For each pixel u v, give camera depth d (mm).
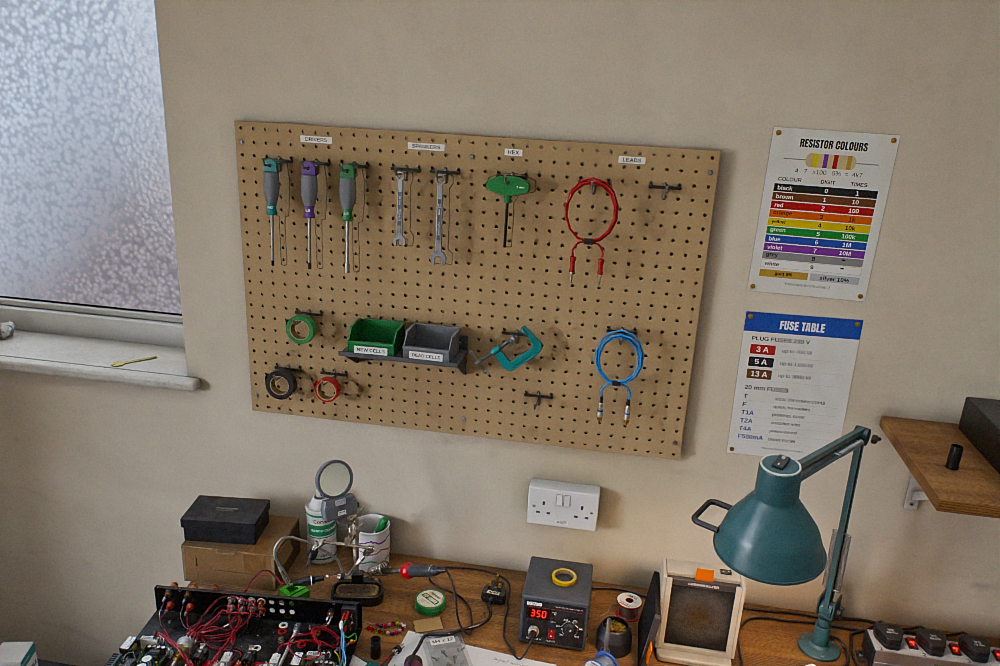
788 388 1524
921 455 1354
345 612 1490
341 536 1810
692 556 1676
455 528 1752
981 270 1400
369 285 1579
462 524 1746
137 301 1923
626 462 1632
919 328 1449
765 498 1040
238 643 1462
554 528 1710
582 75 1408
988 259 1392
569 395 1582
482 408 1623
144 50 1722
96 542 1938
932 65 1312
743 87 1370
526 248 1501
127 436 1822
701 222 1432
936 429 1460
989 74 1302
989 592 1590
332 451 1743
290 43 1476
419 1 1415
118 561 1945
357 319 1579
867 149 1367
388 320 1596
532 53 1410
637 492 1650
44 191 1871
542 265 1507
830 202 1405
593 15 1374
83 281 1930
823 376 1505
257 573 1579
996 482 1273
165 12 1497
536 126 1449
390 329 1585
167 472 1835
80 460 1867
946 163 1355
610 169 1429
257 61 1497
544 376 1578
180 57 1520
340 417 1686
